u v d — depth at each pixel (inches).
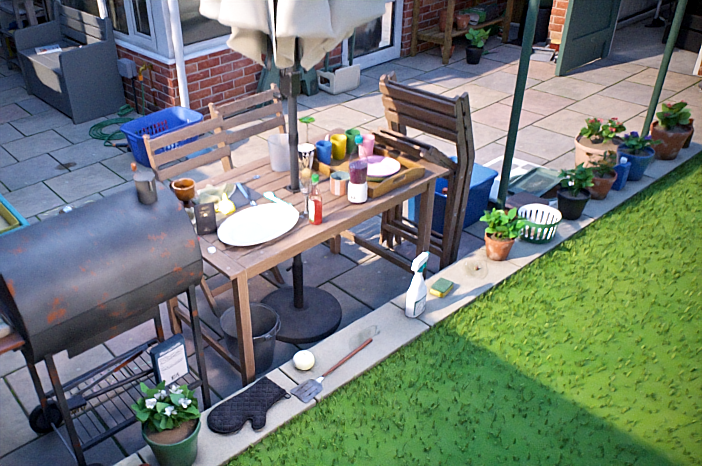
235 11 86.81
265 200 107.24
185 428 80.17
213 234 99.27
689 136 145.66
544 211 128.32
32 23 242.60
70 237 79.98
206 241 97.68
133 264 82.10
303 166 113.60
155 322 108.01
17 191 179.99
